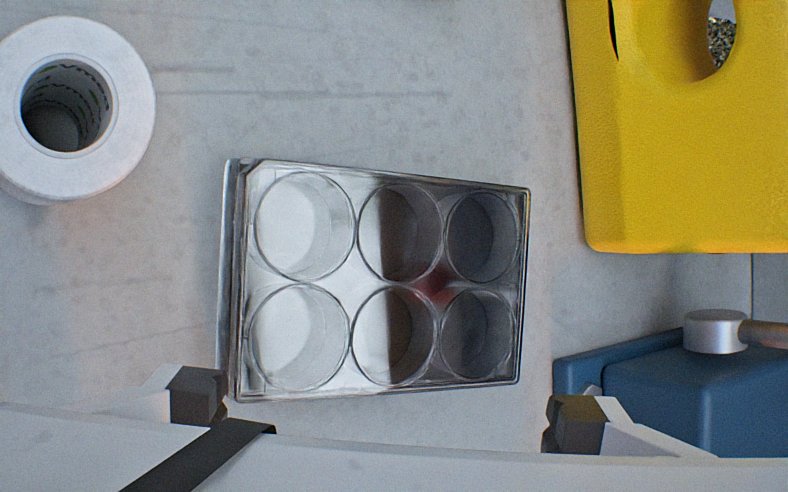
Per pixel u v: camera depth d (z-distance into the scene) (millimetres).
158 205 243
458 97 305
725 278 413
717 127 282
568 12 325
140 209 240
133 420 108
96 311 233
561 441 144
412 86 293
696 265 396
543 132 331
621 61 303
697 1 318
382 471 99
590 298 352
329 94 274
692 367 319
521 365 330
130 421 107
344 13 275
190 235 249
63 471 89
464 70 306
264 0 258
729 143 280
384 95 286
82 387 232
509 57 318
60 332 227
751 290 429
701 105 285
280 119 264
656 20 309
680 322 391
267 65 260
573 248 344
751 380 304
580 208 345
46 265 224
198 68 247
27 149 153
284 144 266
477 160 312
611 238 321
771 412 316
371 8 281
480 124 312
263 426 109
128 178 237
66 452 94
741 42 271
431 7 296
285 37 263
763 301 420
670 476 101
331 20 273
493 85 314
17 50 150
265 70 260
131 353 240
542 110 330
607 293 358
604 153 318
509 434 329
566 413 145
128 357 239
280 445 103
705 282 402
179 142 245
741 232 282
